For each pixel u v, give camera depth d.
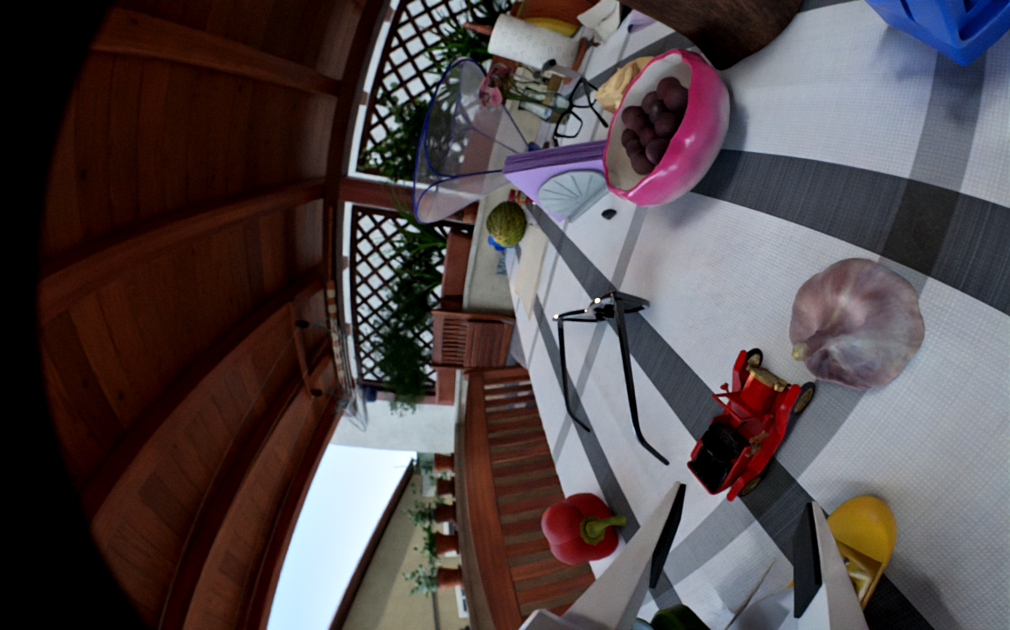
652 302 0.267
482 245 1.704
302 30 0.717
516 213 0.826
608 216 0.356
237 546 0.522
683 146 0.172
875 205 0.112
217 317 0.679
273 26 0.544
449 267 1.700
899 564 0.067
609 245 0.359
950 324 0.078
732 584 0.135
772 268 0.164
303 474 1.239
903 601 0.057
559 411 0.432
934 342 0.083
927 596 0.050
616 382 0.302
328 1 0.768
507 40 0.588
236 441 0.733
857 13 0.107
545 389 0.502
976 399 0.064
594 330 0.364
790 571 0.109
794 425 0.135
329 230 1.371
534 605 1.117
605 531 0.240
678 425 0.213
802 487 0.121
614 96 0.293
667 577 0.183
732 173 0.200
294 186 1.064
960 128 0.073
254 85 0.602
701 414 0.196
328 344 1.717
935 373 0.081
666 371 0.236
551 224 0.616
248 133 0.674
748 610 0.100
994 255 0.064
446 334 1.791
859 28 0.108
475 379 1.287
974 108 0.065
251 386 0.905
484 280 1.798
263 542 0.717
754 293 0.174
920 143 0.090
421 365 2.098
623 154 0.272
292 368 1.315
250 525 0.667
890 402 0.096
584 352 0.381
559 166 0.353
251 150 0.725
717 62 0.204
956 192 0.078
